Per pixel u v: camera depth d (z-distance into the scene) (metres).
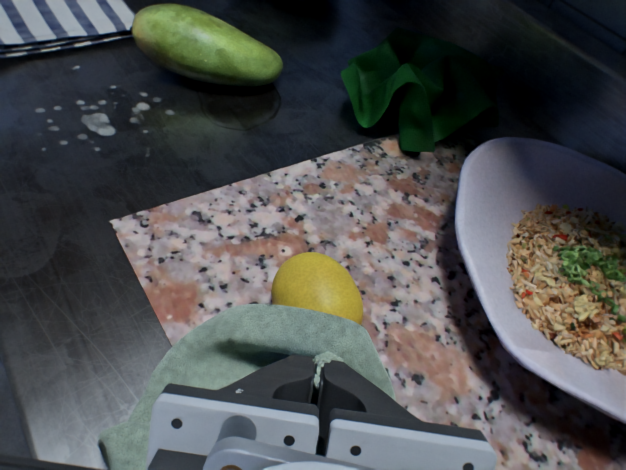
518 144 0.435
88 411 0.272
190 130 0.438
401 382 0.315
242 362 0.300
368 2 0.677
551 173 0.437
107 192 0.375
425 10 0.629
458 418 0.306
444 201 0.435
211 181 0.403
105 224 0.356
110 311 0.313
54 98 0.433
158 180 0.393
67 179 0.376
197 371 0.287
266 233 0.374
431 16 0.624
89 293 0.318
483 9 0.560
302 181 0.418
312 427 0.123
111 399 0.279
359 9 0.658
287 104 0.490
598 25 0.516
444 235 0.407
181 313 0.318
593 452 0.308
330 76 0.538
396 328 0.340
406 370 0.321
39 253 0.331
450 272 0.382
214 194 0.390
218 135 0.441
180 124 0.441
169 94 0.466
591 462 0.304
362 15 0.648
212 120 0.453
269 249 0.365
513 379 0.331
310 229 0.385
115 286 0.325
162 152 0.414
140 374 0.291
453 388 0.319
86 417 0.270
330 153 0.453
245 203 0.390
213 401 0.127
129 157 0.403
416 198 0.431
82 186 0.375
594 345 0.321
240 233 0.369
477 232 0.364
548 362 0.297
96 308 0.313
